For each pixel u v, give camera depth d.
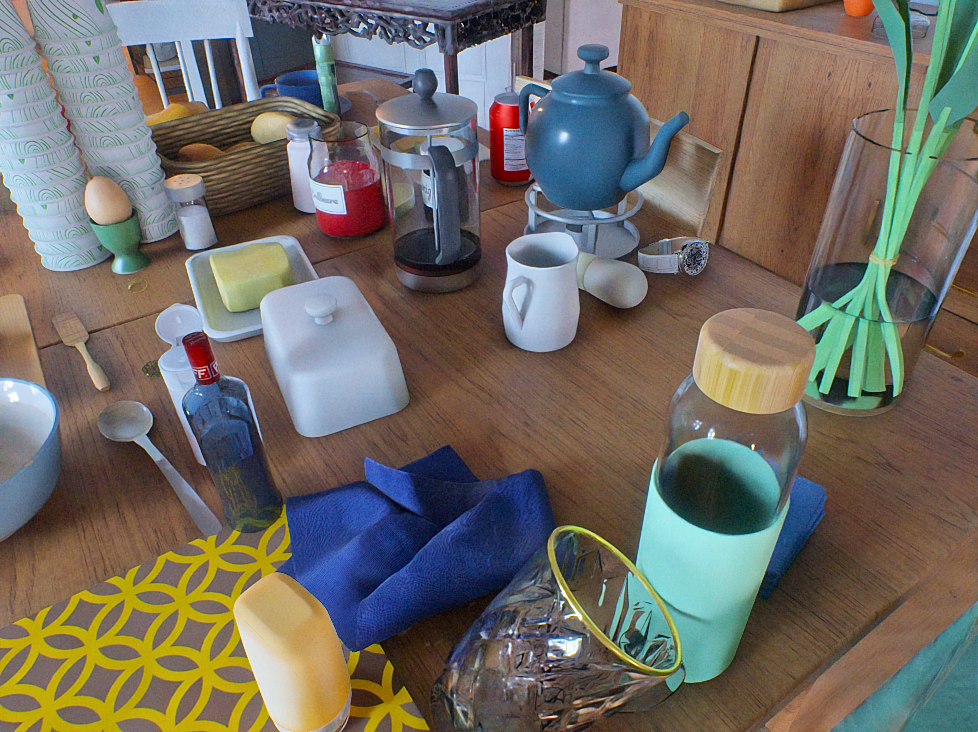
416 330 0.687
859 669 1.182
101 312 0.722
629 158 0.702
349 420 0.572
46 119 0.705
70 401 0.610
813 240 1.727
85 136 0.756
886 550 0.472
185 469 0.543
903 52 0.449
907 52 0.464
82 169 0.761
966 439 0.555
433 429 0.574
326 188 0.796
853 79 1.504
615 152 0.692
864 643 1.219
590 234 0.745
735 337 0.285
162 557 0.473
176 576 0.461
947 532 0.483
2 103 0.677
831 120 1.578
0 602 0.452
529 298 0.619
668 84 1.913
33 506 0.473
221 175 0.855
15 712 0.392
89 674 0.409
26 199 0.737
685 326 0.684
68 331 0.690
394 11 1.602
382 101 1.240
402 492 0.487
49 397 0.505
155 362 0.646
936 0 1.674
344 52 3.266
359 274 0.774
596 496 0.514
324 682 0.333
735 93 1.745
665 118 1.965
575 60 3.766
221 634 0.427
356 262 0.795
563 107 0.693
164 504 0.515
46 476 0.476
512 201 0.918
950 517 0.494
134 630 0.431
